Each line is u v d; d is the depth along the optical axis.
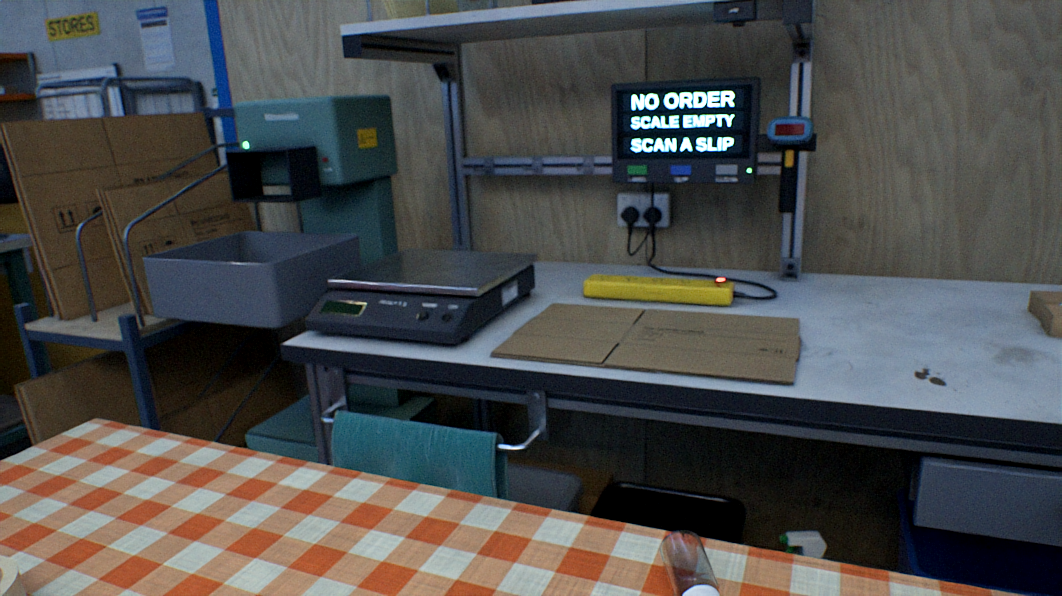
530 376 1.012
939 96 1.365
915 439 0.869
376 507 0.732
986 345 1.021
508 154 1.732
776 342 1.053
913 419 0.834
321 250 1.343
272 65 1.910
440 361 1.062
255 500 0.754
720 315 1.193
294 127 1.436
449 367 1.059
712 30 1.484
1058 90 1.290
